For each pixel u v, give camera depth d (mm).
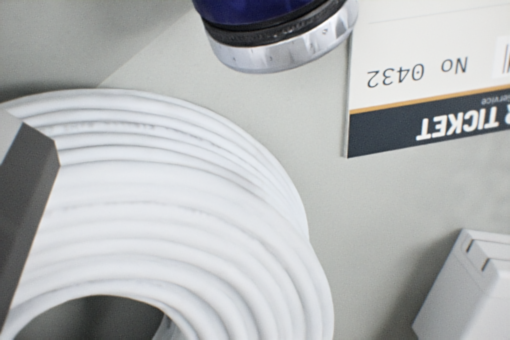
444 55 356
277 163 341
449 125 374
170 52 324
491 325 396
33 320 365
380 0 336
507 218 413
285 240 313
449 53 356
